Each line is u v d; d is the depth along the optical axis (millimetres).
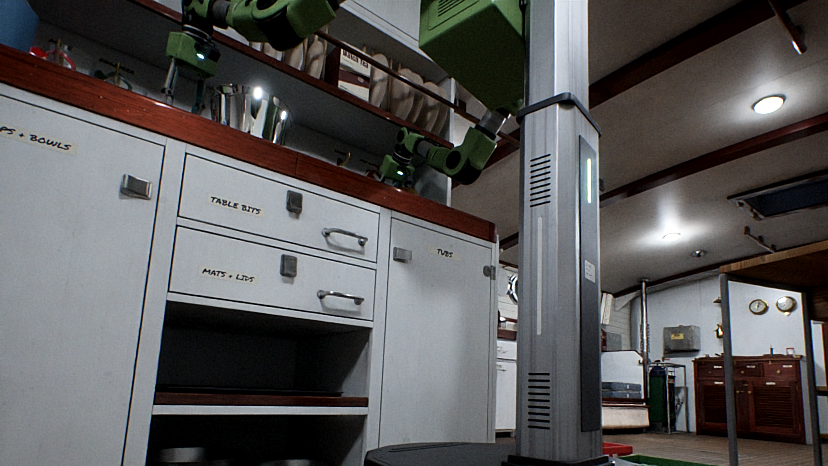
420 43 988
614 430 4924
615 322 6321
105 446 819
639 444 3893
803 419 4594
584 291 803
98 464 811
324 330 1286
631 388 5209
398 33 1658
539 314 792
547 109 839
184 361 1344
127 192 873
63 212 811
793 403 4672
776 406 4778
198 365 1366
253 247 1014
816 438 2139
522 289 822
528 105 887
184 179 939
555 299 777
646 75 2302
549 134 829
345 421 1255
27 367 763
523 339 805
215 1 1044
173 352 1328
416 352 1267
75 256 816
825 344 4880
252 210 1020
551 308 779
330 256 1129
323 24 953
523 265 826
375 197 1222
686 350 5921
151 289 885
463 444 1077
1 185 763
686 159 3179
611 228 4339
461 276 1399
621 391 5083
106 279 842
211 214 965
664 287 6215
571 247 791
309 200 1108
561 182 806
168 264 907
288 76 1388
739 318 5533
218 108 1149
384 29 1620
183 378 1339
